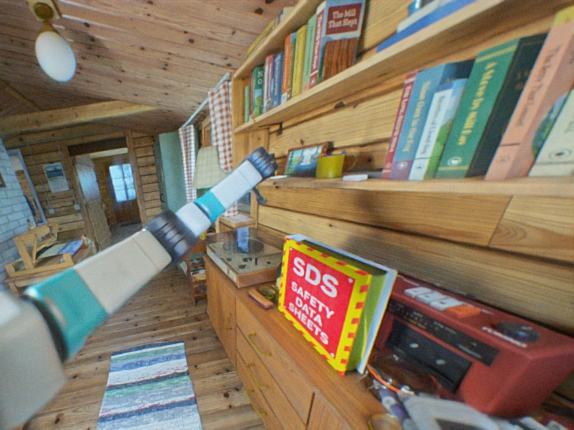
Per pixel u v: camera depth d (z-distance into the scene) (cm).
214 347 138.9
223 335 116.2
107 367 137.5
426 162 38.2
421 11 36.1
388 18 51.3
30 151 270.2
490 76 31.1
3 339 12.9
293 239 61.0
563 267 35.3
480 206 42.6
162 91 148.1
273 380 67.1
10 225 175.0
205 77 121.9
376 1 53.0
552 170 28.5
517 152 28.9
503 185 28.9
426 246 52.1
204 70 114.8
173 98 157.5
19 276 158.0
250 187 41.6
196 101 158.4
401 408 26.0
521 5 28.4
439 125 35.8
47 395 15.5
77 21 90.7
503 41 36.7
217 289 111.4
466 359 35.9
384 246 61.4
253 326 74.5
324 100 64.6
